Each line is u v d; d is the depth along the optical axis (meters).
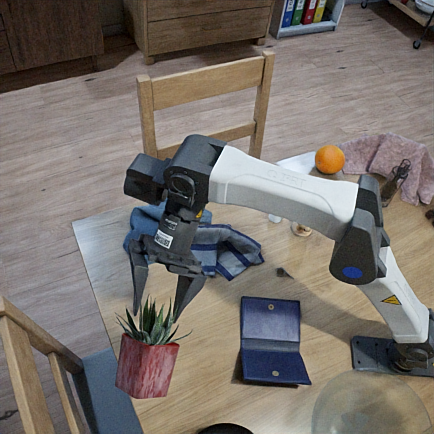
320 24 2.956
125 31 2.739
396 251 0.913
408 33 3.192
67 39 2.157
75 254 1.670
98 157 2.012
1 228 1.708
